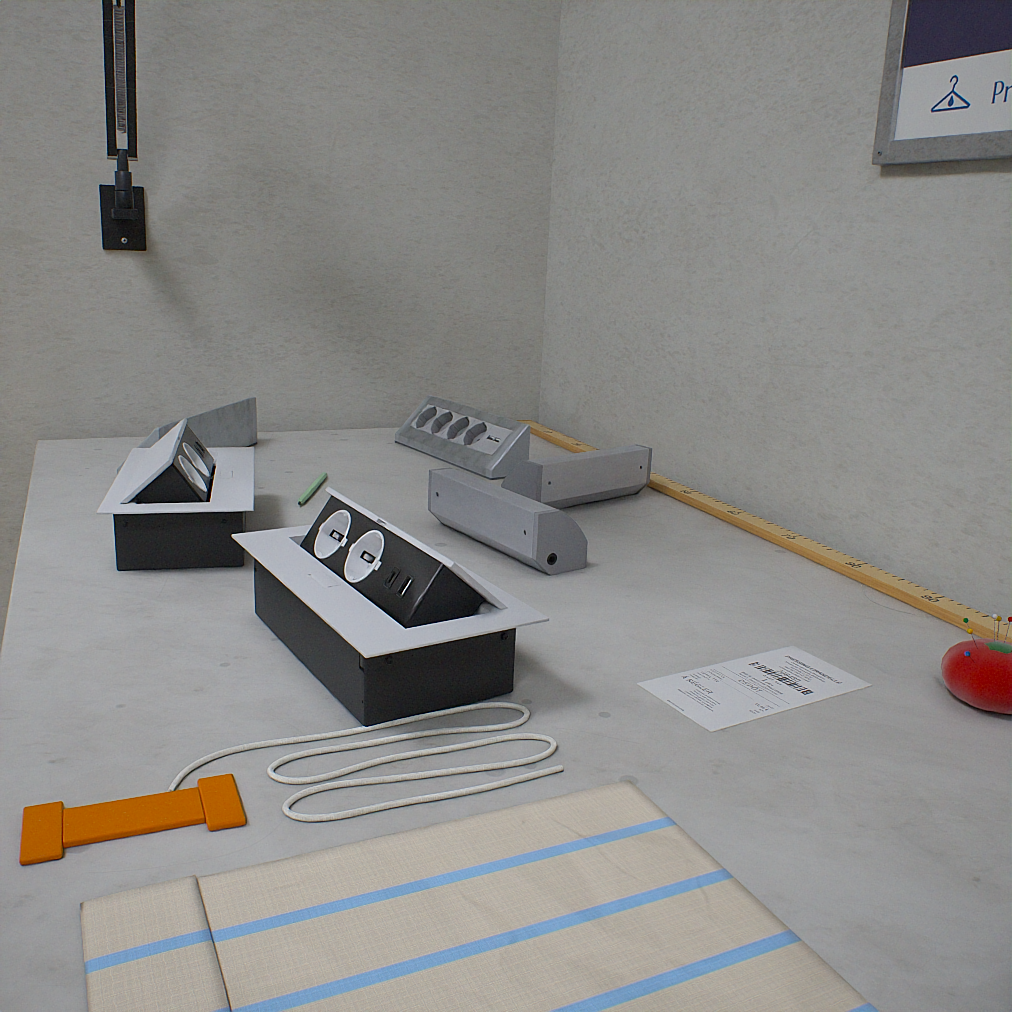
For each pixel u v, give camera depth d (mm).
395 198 1524
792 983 414
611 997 402
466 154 1551
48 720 607
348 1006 390
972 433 880
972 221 864
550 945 431
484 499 963
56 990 392
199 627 761
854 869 497
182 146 1381
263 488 1180
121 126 1271
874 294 978
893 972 425
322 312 1525
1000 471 855
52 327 1375
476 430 1368
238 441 1364
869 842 521
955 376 893
